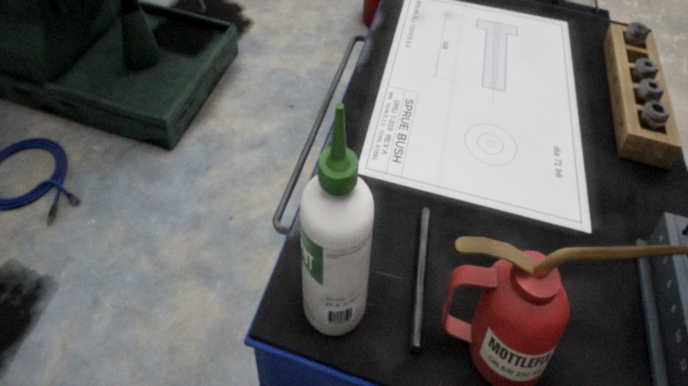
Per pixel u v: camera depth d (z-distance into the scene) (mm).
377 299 516
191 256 1740
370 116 697
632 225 594
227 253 1754
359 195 412
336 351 479
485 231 578
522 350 419
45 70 2065
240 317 1604
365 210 411
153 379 1470
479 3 901
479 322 452
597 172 647
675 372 457
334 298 448
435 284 530
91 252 1732
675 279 489
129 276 1681
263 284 1683
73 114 2104
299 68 2450
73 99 2049
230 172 1996
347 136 669
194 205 1882
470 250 407
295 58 2500
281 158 2059
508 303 414
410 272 538
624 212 607
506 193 617
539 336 408
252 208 1886
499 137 680
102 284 1657
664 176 648
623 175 646
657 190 632
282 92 2328
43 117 2144
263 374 547
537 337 408
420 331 482
